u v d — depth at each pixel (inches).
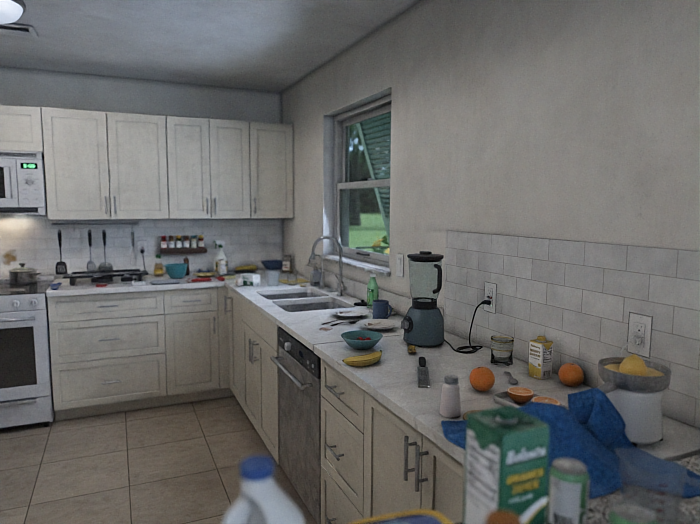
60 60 140.93
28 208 140.29
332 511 84.66
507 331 79.76
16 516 99.61
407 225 106.08
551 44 69.84
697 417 53.89
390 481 65.68
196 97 169.08
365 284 123.65
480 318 85.59
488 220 83.03
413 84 101.87
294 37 120.54
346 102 131.01
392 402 61.20
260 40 122.87
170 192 156.84
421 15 98.32
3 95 148.41
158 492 108.12
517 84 75.95
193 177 159.32
